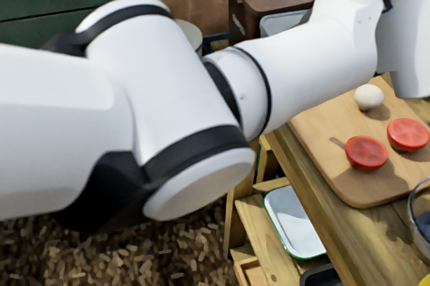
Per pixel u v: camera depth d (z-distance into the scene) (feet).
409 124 2.377
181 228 5.279
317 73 1.077
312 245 3.826
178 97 0.834
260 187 4.273
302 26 1.143
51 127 0.677
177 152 0.795
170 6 6.286
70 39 0.884
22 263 4.962
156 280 4.849
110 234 5.222
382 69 1.344
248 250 4.833
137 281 4.845
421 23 1.207
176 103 0.828
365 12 1.110
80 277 4.868
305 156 2.423
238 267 4.516
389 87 2.720
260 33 4.326
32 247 5.100
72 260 4.999
